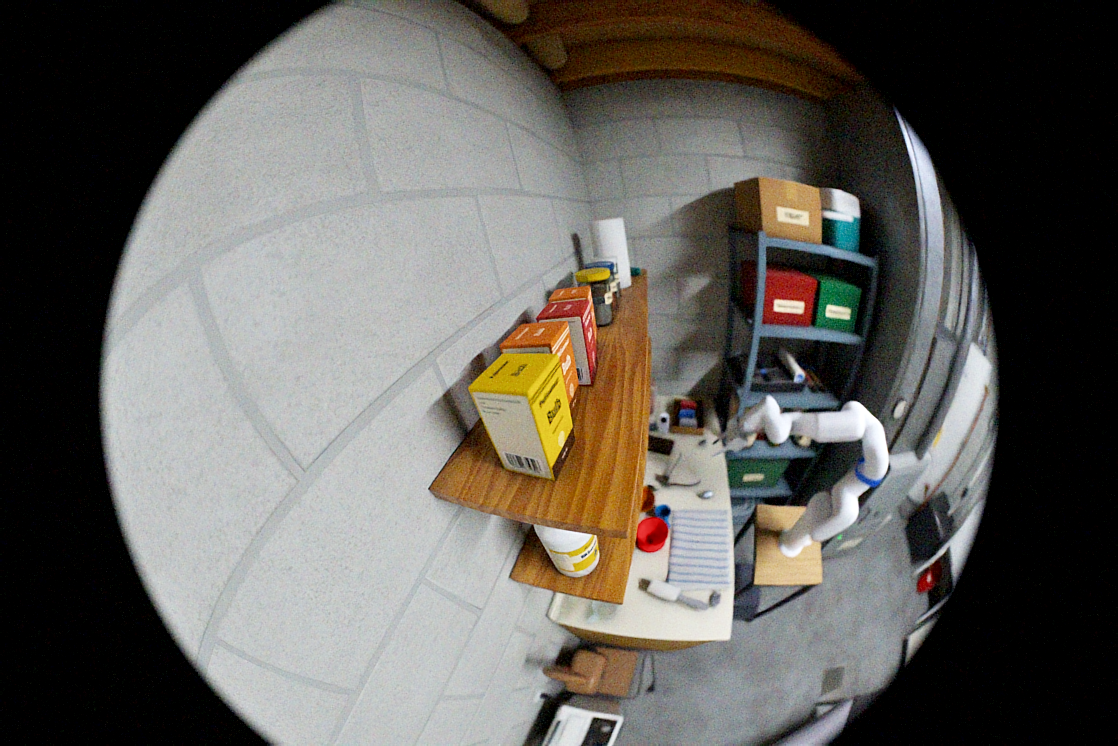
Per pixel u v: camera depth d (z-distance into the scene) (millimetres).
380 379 243
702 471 1073
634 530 512
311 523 160
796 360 1125
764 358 1149
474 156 335
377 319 234
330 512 181
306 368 167
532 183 540
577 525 233
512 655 473
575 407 370
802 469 1196
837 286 601
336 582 167
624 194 1013
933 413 322
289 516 141
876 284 460
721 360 1327
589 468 284
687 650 975
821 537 489
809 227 546
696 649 959
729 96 507
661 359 1454
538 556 508
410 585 254
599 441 313
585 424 342
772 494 1238
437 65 188
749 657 767
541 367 244
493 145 377
